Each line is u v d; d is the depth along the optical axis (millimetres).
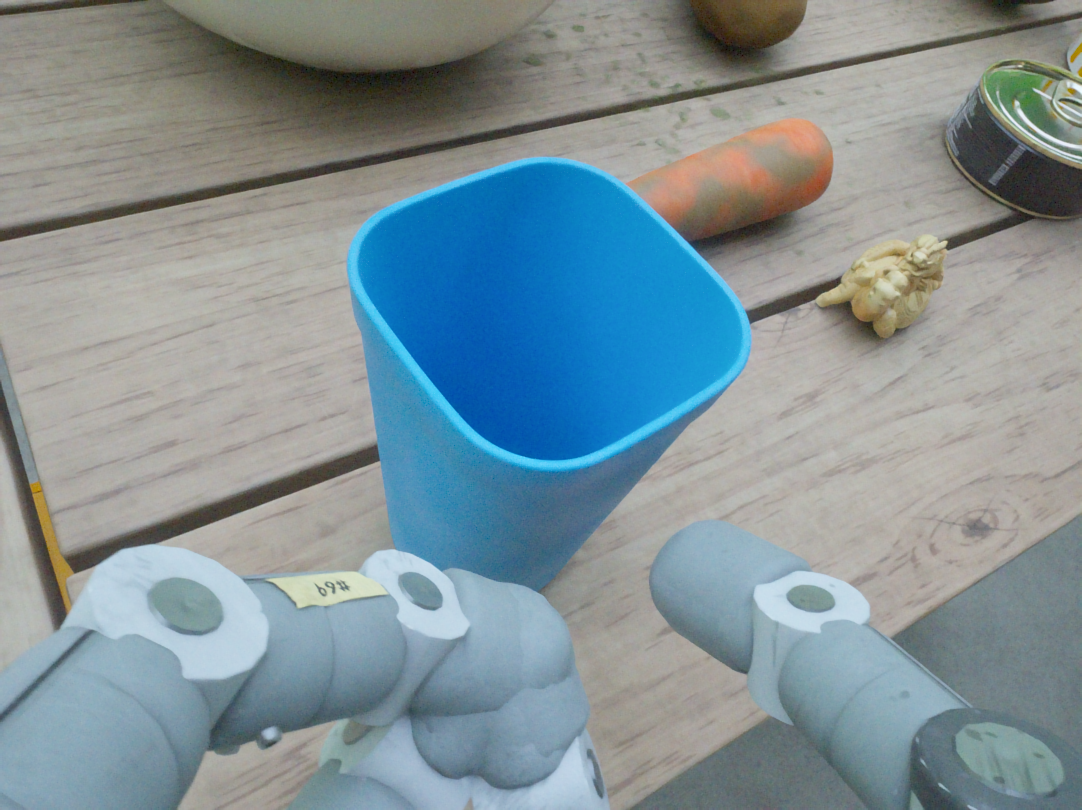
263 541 213
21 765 56
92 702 63
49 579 207
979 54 440
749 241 317
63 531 204
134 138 285
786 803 1001
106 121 287
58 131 280
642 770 199
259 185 290
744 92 375
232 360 242
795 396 277
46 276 246
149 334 241
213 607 79
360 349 253
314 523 218
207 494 217
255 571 208
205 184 279
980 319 318
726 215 291
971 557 254
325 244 274
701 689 213
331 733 116
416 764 108
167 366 237
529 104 339
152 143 285
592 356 195
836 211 339
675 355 171
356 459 238
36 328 235
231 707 80
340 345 252
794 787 1013
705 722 209
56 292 243
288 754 186
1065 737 1122
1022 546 260
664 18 398
